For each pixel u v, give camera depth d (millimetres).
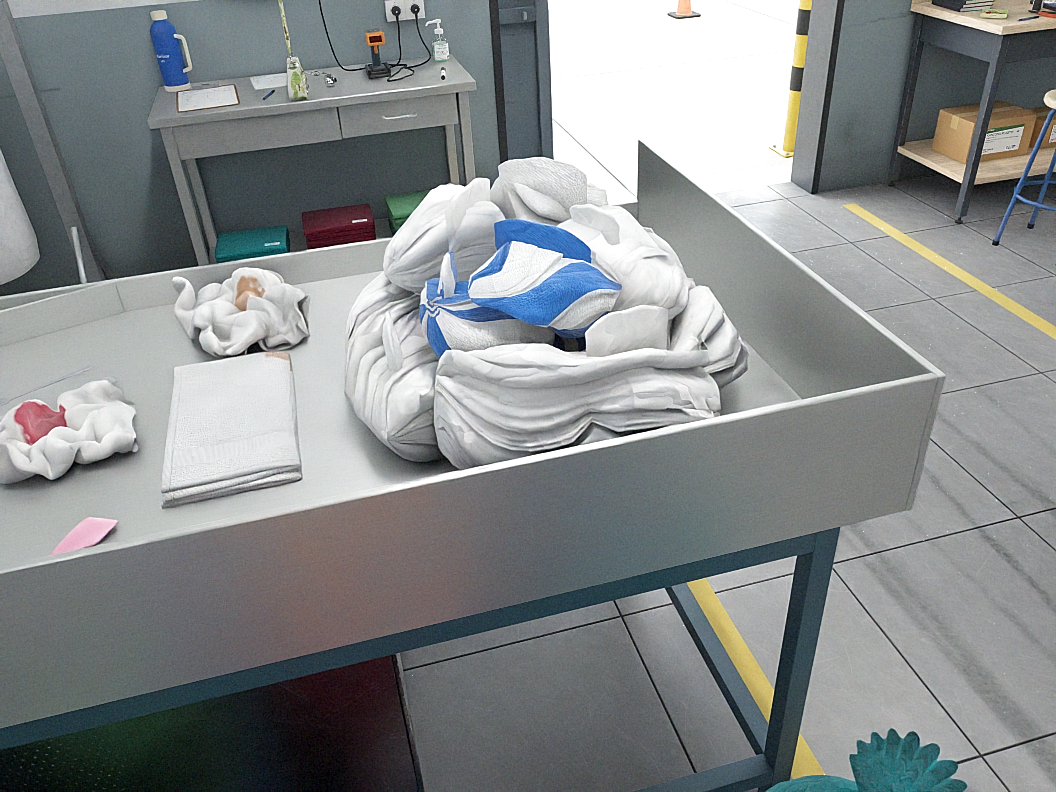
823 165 4492
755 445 1047
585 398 1167
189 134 3165
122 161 3593
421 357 1294
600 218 1310
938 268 3776
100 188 3626
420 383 1236
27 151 3480
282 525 924
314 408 1454
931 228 4126
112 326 1736
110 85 3434
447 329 1203
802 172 4596
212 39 3444
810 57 4329
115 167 3598
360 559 977
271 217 3879
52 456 1314
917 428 1108
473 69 3771
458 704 2034
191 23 3395
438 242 1345
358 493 936
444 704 2036
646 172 1886
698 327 1281
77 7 3268
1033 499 2522
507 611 1191
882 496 1160
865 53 4221
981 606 2201
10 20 2822
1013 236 4008
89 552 880
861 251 3955
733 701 1744
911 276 3726
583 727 1966
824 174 4522
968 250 3909
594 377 1142
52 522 1243
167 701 1112
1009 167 4137
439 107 3351
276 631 1001
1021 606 2194
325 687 1200
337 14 3515
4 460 1292
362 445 1360
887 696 1994
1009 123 4141
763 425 1033
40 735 1086
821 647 2119
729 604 2247
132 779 1195
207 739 1192
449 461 1315
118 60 3396
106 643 945
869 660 2080
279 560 947
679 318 1326
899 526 2456
